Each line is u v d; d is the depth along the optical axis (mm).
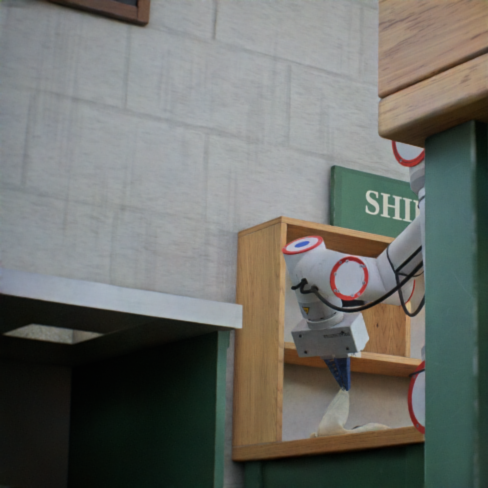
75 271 2526
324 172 2955
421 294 3047
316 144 2957
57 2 2607
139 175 2658
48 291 1836
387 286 2385
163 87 2735
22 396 2394
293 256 2417
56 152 2550
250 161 2836
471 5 731
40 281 1832
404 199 3043
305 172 2922
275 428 2541
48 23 2593
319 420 2800
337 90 3026
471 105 727
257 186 2834
